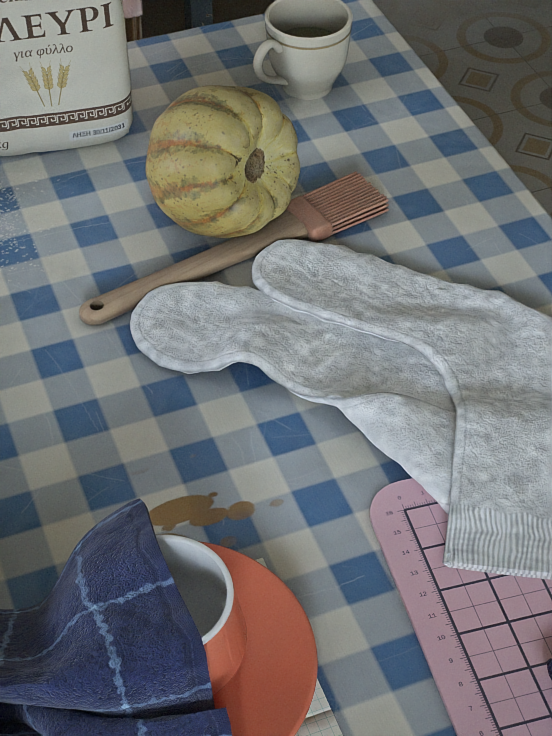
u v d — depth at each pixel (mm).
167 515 681
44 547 668
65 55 838
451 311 775
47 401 736
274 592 629
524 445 687
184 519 679
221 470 702
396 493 688
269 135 794
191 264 801
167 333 762
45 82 849
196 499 688
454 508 665
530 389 734
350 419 709
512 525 661
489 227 839
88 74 852
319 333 763
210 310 777
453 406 725
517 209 851
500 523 662
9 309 787
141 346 758
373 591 650
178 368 748
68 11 819
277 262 802
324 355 752
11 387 744
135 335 763
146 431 721
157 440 717
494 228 838
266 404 735
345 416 729
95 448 713
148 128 911
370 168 881
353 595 648
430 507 682
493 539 658
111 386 744
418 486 691
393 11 2430
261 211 790
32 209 851
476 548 655
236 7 2439
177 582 613
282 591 629
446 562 651
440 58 2326
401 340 748
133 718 554
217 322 771
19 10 811
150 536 573
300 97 934
